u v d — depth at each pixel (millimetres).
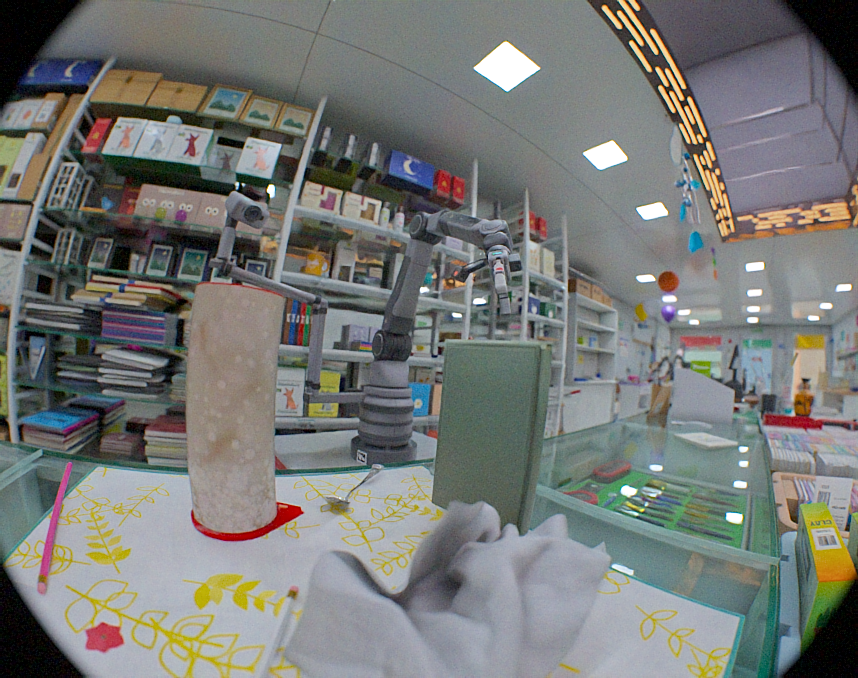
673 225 1874
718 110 1761
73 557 89
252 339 228
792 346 3853
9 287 413
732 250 1938
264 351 240
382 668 93
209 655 83
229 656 88
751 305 3328
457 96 1115
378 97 1140
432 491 349
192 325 214
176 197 862
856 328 1913
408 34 785
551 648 100
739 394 1444
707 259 2280
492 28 729
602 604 156
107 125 589
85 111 520
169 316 886
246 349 224
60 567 73
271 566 183
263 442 238
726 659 65
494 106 1153
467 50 848
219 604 125
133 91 620
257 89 1001
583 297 3293
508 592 118
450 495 329
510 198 2016
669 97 809
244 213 529
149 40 528
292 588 158
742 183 1717
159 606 99
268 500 238
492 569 136
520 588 137
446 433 345
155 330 820
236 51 752
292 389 1095
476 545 184
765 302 3011
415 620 131
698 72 1822
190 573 142
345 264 1364
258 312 232
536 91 1014
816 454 340
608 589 172
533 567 144
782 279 2106
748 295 2938
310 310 1140
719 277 2633
